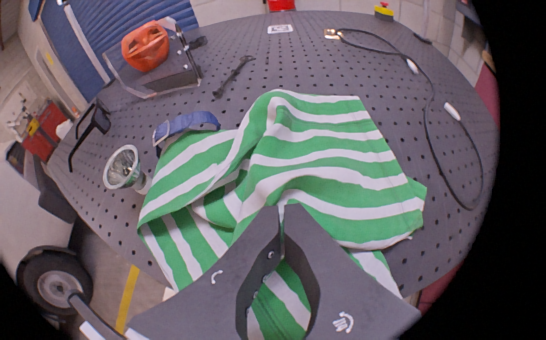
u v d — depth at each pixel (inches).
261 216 2.87
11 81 46.78
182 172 5.62
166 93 12.33
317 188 3.50
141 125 10.37
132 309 17.44
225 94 9.93
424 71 6.08
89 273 23.66
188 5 38.31
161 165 6.14
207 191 4.45
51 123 89.98
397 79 6.85
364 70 8.23
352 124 5.97
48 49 53.81
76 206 6.68
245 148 4.97
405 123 4.97
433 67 6.22
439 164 2.84
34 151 69.80
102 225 5.58
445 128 3.49
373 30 12.53
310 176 3.38
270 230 2.43
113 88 19.38
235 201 4.51
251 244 2.20
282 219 2.92
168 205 4.64
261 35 16.10
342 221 2.91
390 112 5.68
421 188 2.92
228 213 4.27
